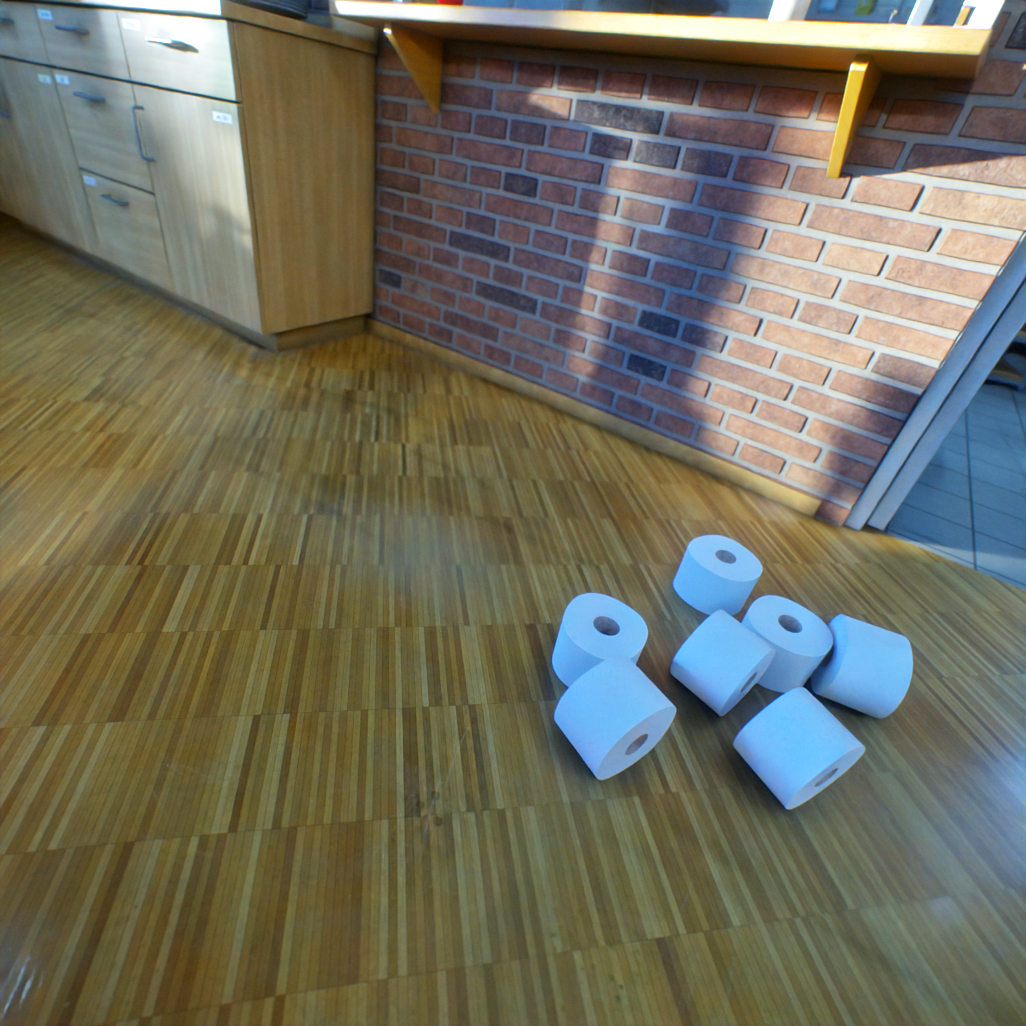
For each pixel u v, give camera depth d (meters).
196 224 1.703
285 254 1.678
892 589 1.222
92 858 0.615
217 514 1.126
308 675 0.846
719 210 1.279
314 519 1.154
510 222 1.603
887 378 1.221
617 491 1.404
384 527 1.164
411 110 1.638
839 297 1.212
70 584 0.927
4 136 2.238
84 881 0.598
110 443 1.283
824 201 1.159
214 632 0.887
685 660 0.856
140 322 1.910
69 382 1.496
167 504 1.131
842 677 0.871
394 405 1.633
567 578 1.109
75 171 2.014
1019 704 0.992
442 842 0.677
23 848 0.615
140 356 1.687
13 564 0.946
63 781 0.676
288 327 1.801
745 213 1.249
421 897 0.627
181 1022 0.520
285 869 0.631
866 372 1.239
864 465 1.315
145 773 0.696
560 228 1.518
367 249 1.920
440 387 1.781
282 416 1.493
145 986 0.537
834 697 0.898
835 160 1.090
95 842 0.628
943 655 1.069
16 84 2.006
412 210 1.784
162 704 0.775
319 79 1.528
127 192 1.863
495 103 1.484
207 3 1.284
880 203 1.105
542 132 1.440
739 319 1.347
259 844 0.648
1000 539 1.468
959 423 2.175
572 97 1.365
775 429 1.406
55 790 0.667
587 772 0.778
